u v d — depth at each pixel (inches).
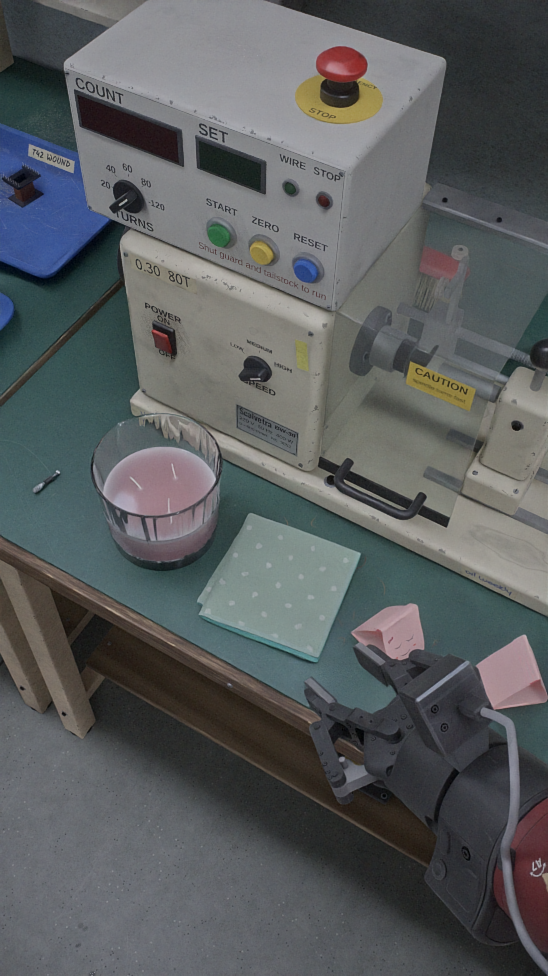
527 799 20.59
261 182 29.14
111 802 60.91
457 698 21.20
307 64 30.21
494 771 21.55
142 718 64.31
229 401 37.72
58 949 55.75
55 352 44.81
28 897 57.41
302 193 28.67
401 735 24.90
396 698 26.19
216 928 56.62
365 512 37.81
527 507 38.08
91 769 62.15
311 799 61.31
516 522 37.63
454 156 48.39
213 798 61.21
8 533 38.08
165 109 29.13
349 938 56.46
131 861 58.78
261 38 31.08
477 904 20.99
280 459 38.91
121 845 59.34
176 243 33.40
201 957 55.67
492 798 21.02
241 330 34.05
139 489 36.54
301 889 58.03
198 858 58.98
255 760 57.76
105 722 64.09
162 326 36.22
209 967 55.36
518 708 34.12
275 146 27.92
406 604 36.55
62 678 55.73
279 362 34.23
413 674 27.29
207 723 59.09
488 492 36.96
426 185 36.37
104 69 29.77
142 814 60.50
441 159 48.92
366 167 28.17
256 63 30.17
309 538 37.66
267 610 35.90
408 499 36.26
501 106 45.08
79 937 56.16
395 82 29.70
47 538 37.99
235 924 56.77
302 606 36.03
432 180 50.13
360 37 31.26
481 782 21.47
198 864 58.77
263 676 34.65
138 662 61.44
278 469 38.97
